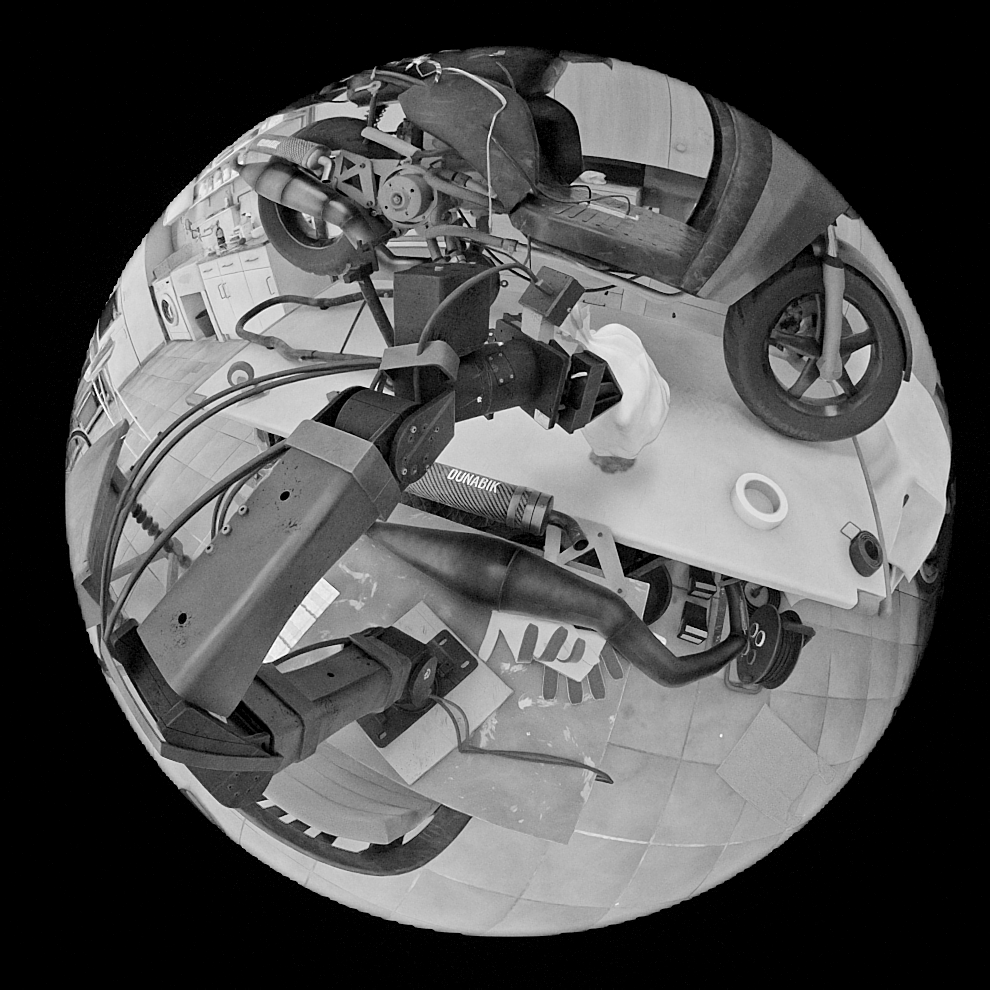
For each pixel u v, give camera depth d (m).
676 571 1.373
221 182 1.760
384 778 0.563
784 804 0.736
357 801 0.431
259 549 0.172
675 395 0.821
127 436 2.016
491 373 0.302
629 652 0.490
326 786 0.439
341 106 1.120
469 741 0.455
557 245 0.507
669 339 0.989
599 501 0.634
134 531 1.464
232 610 0.149
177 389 2.330
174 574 1.196
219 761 0.127
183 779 0.712
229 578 0.160
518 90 0.389
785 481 0.659
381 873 0.270
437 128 0.408
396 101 0.434
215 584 0.157
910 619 1.067
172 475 1.722
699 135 0.898
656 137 0.995
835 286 0.411
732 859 0.630
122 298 1.962
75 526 0.546
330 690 0.263
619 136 1.053
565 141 0.601
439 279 0.218
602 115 0.991
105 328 2.031
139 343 2.606
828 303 0.450
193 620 0.141
